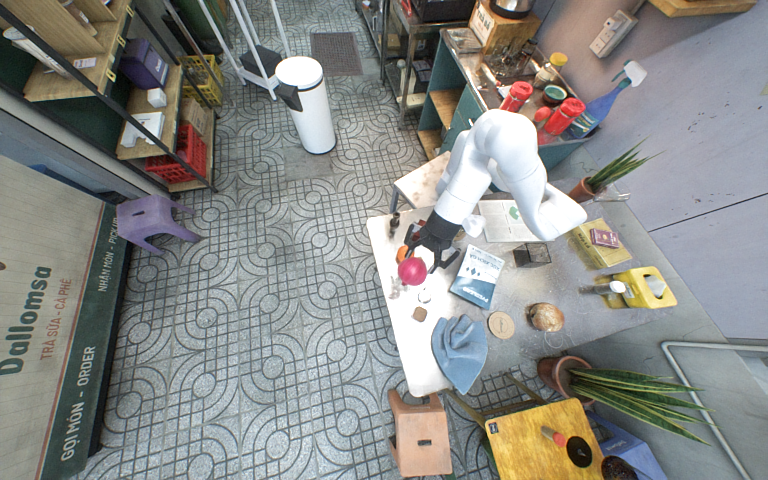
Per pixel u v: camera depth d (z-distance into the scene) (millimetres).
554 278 804
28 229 999
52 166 1321
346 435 1191
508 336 715
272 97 2059
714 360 791
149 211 1315
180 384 1237
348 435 1191
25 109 945
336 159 1879
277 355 1314
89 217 1244
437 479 1143
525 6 1045
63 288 1073
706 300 780
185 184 1600
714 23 652
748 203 659
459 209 411
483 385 1311
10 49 918
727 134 669
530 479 776
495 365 688
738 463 779
